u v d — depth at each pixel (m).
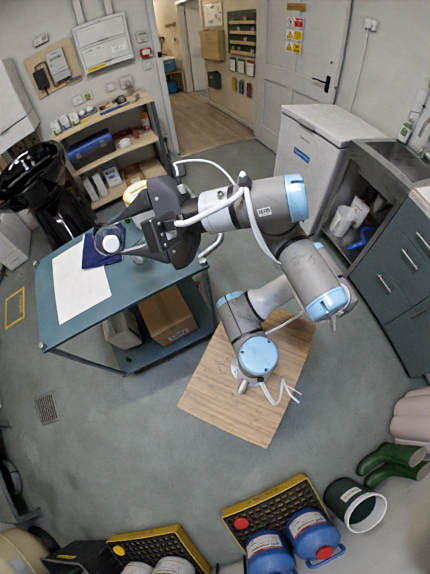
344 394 1.205
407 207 0.789
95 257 0.704
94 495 0.969
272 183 0.251
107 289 0.664
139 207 0.328
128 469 1.068
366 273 1.267
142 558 0.702
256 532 0.789
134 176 1.964
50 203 1.208
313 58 1.017
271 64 1.394
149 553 0.722
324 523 0.637
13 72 0.589
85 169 1.474
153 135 1.607
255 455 1.098
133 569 0.582
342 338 1.354
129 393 1.274
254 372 0.492
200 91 3.456
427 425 0.742
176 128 2.621
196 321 1.285
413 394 1.047
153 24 0.858
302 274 0.299
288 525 0.760
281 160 1.470
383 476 0.880
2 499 0.625
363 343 1.328
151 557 0.704
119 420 1.201
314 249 0.308
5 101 0.684
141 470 1.068
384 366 1.249
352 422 1.125
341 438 1.092
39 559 0.435
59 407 1.223
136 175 1.969
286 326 0.741
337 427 1.124
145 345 1.237
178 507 0.964
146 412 1.224
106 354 1.381
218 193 0.275
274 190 0.249
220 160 2.179
